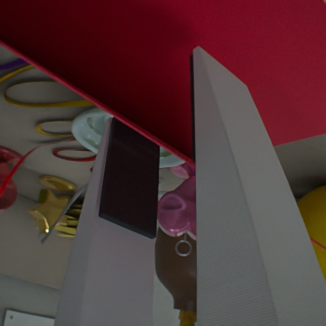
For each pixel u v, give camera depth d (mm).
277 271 51
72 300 81
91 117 301
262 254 51
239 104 84
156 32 125
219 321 50
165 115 172
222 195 61
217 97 76
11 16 128
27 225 653
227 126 70
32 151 415
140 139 111
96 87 162
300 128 160
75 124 290
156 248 851
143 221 98
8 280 632
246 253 52
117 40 132
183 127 178
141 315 87
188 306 798
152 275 94
